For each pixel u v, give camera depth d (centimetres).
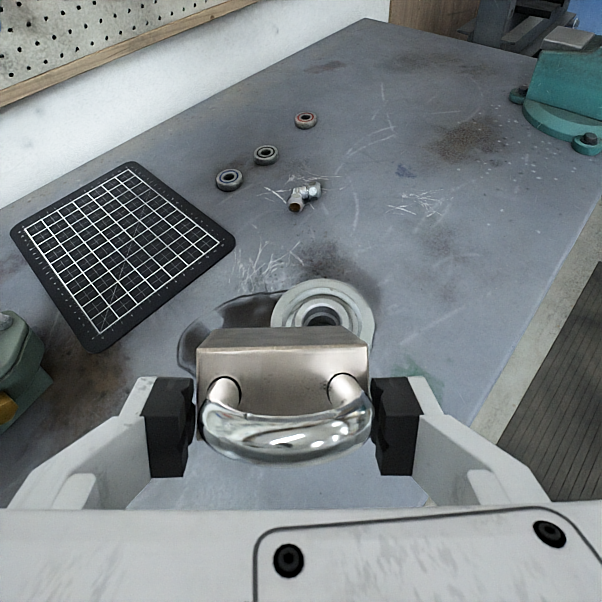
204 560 5.6
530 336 140.1
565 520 6.2
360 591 5.3
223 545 5.8
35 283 52.2
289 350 11.5
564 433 117.2
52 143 67.3
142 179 65.8
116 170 68.3
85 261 53.9
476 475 7.9
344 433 8.0
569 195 56.1
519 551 5.7
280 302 44.0
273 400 11.3
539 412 121.8
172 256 53.3
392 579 5.4
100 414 39.4
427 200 57.6
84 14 60.5
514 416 121.8
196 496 33.9
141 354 43.8
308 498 33.2
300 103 80.1
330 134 71.4
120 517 6.2
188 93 82.8
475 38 111.4
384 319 44.6
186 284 49.8
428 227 53.9
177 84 80.1
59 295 50.1
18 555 5.6
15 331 38.2
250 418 8.3
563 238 50.7
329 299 43.8
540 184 58.1
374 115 74.8
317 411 11.4
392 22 124.2
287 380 11.4
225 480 34.6
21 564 5.4
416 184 60.2
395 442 9.9
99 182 66.2
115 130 74.6
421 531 6.1
